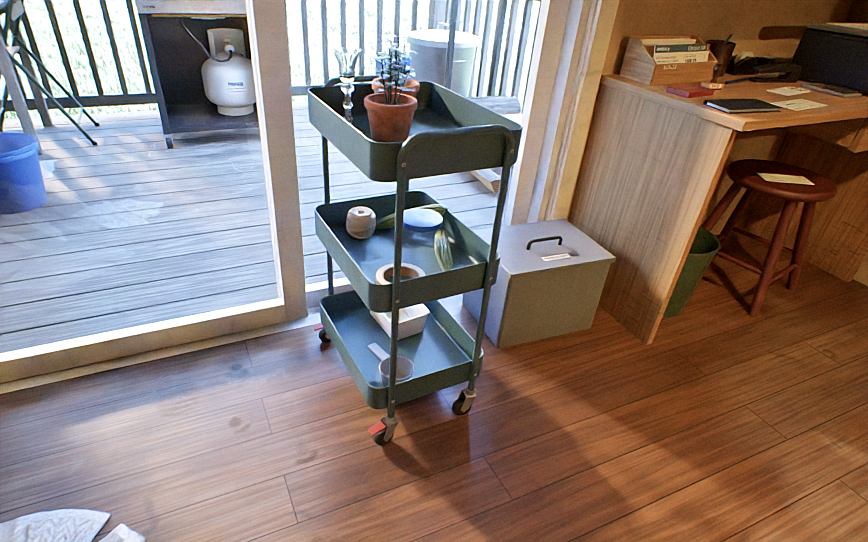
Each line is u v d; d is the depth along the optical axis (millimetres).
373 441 1280
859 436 1380
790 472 1270
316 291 1678
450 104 1208
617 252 1688
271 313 1592
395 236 963
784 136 2157
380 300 1049
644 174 1530
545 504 1161
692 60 1558
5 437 1233
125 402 1342
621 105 1557
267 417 1326
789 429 1387
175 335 1495
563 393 1453
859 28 1541
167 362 1472
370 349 1327
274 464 1210
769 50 1849
